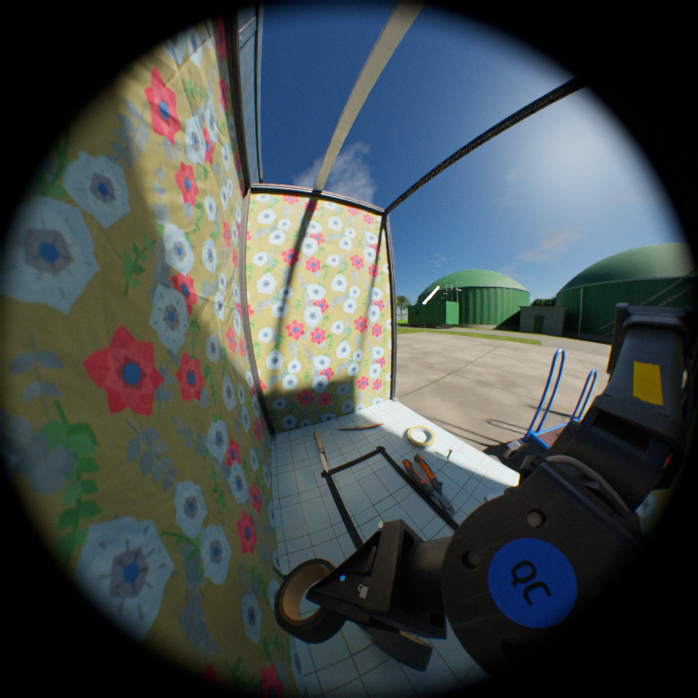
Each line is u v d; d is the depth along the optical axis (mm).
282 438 490
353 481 319
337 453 423
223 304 249
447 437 418
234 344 305
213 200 140
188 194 79
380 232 547
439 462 330
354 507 246
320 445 450
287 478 324
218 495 100
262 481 248
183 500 55
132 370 50
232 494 126
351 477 332
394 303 617
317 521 212
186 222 95
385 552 53
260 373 457
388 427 529
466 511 174
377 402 704
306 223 420
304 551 146
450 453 327
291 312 468
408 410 622
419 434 464
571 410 722
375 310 604
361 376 633
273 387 484
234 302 321
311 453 424
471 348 4770
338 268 505
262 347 447
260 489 219
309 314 495
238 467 176
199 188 94
